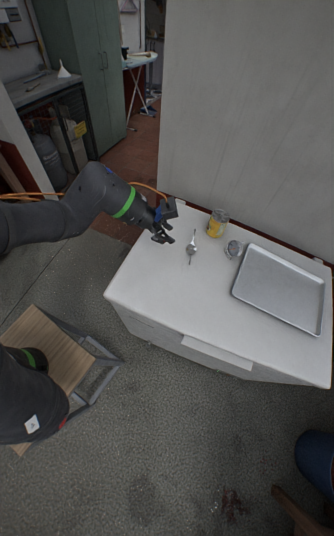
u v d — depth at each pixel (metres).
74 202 0.449
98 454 1.013
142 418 1.144
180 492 0.968
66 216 0.436
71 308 1.431
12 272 1.496
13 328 0.613
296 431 1.190
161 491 0.960
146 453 1.049
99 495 0.915
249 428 1.178
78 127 1.738
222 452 1.094
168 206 0.561
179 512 0.919
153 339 1.120
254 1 0.371
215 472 1.036
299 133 0.563
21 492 0.866
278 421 1.214
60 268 1.577
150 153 2.547
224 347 0.627
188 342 0.634
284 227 0.896
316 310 0.732
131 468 1.000
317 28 0.368
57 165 1.774
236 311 0.693
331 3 0.331
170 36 0.479
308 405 1.282
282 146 0.618
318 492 1.018
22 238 0.341
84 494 0.907
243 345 0.635
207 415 1.196
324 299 0.742
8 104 0.975
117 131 2.390
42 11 1.202
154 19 3.259
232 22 0.414
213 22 0.426
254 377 0.963
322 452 0.932
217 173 0.812
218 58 0.486
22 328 0.619
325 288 0.792
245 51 0.452
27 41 1.277
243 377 1.123
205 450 1.091
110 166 2.311
